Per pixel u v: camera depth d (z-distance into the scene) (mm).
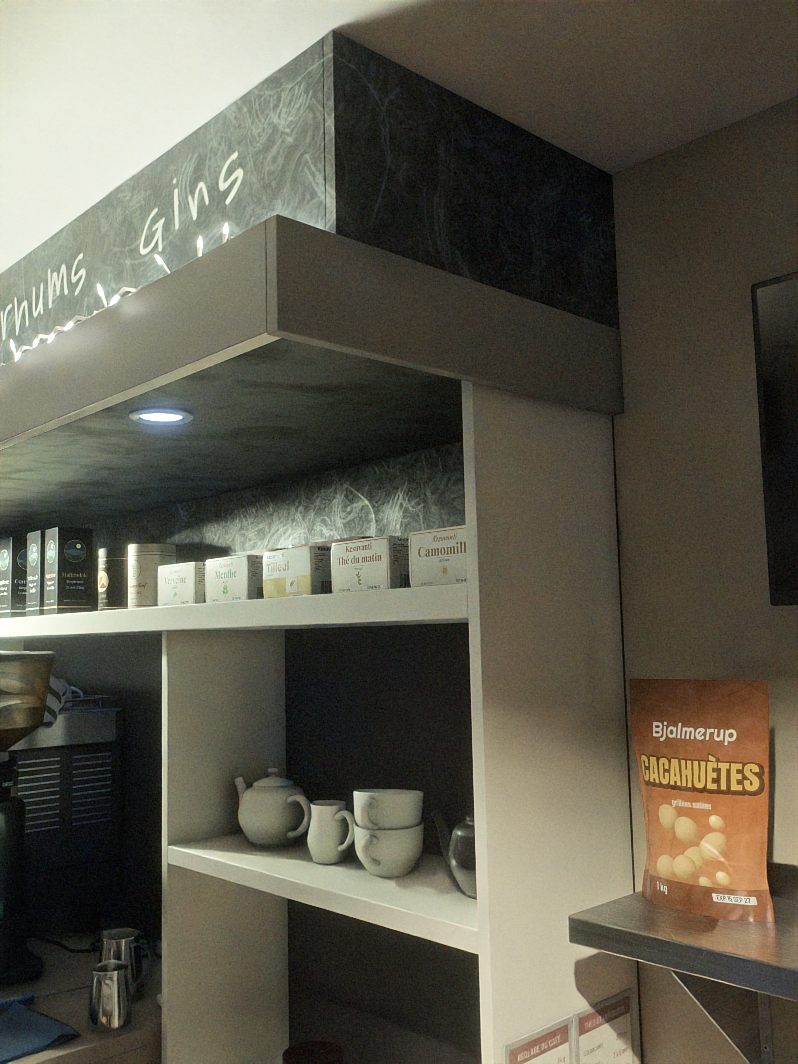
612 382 1300
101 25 999
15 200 1386
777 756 1135
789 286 1095
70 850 2128
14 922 1857
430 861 1473
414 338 1051
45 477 1776
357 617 1262
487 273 1146
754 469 1174
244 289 971
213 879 1683
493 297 1147
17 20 988
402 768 1583
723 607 1194
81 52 1044
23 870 1899
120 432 1413
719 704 1083
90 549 2056
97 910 2185
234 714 1742
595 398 1270
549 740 1172
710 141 1240
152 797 2154
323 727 1735
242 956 1709
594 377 1272
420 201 1079
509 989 1086
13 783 1896
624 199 1331
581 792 1205
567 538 1232
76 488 1909
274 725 1798
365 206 1021
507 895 1098
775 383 1101
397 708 1599
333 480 1751
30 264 1560
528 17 1002
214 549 2024
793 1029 1104
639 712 1151
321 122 1017
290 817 1588
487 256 1149
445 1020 1485
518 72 1099
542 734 1164
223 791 1713
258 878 1439
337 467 1741
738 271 1203
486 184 1160
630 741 1279
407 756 1576
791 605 1084
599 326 1291
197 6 972
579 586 1240
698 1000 1049
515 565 1159
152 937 2092
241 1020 1696
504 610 1138
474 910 1204
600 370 1283
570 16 1001
